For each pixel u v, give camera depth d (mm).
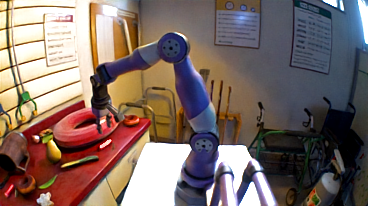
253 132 1597
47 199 309
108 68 355
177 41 284
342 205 581
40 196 310
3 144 340
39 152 515
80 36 867
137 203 403
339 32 844
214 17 1299
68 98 843
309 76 1175
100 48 1047
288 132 787
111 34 1131
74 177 431
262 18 1155
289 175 951
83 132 582
